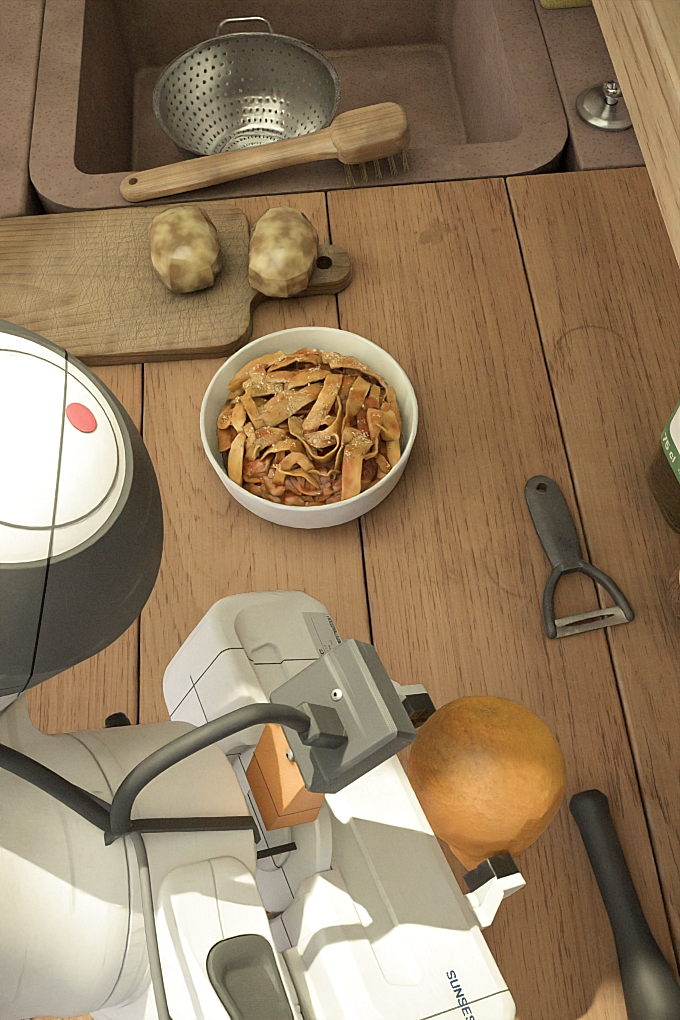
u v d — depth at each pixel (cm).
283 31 116.3
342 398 64.8
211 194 81.8
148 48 116.8
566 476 68.3
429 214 80.1
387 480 63.0
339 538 66.5
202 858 29.7
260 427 64.2
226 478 63.2
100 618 23.6
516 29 90.7
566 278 76.6
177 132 113.8
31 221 78.8
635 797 58.0
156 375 73.3
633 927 52.5
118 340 72.9
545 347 73.6
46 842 27.3
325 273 75.4
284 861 35.5
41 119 86.7
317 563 65.7
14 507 21.3
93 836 27.9
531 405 71.2
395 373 67.5
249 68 108.0
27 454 21.9
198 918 28.6
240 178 82.6
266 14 114.2
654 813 57.6
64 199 82.0
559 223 79.3
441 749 41.2
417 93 115.9
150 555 25.2
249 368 67.6
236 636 38.7
